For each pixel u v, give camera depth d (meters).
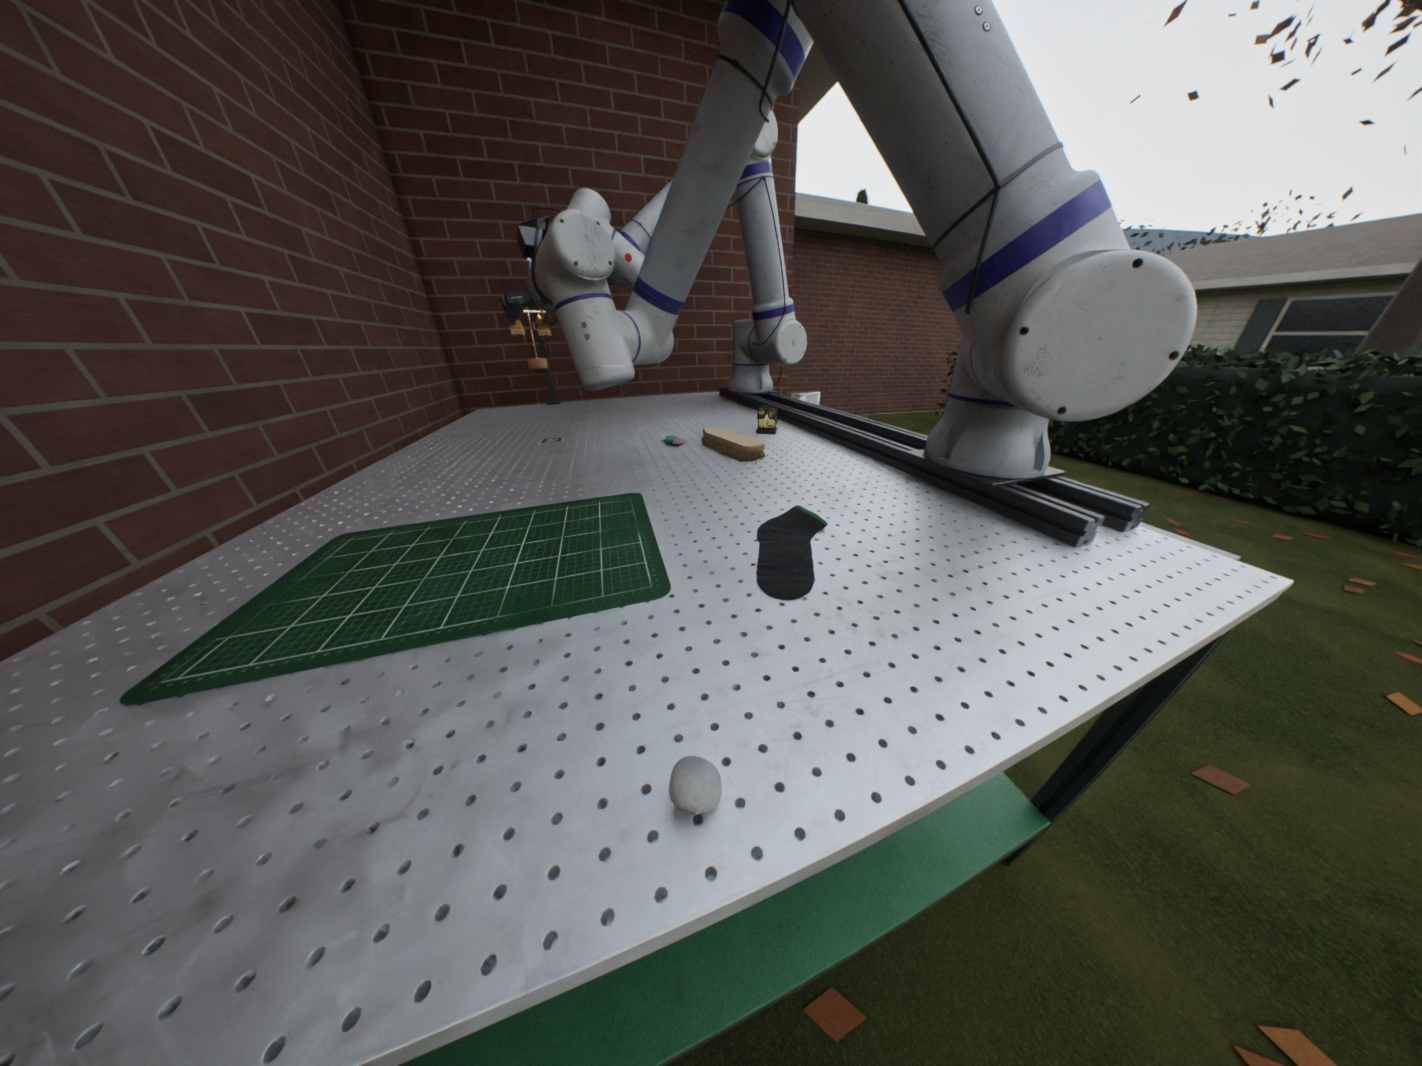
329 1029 0.118
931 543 0.451
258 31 0.688
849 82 0.342
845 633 0.312
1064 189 0.291
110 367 0.412
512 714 0.241
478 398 1.588
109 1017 0.116
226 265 0.578
